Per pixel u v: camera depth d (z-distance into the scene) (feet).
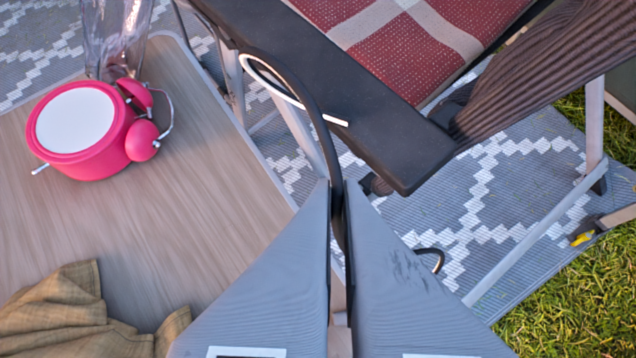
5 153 1.541
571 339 2.621
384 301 0.327
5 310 1.233
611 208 2.946
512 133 3.247
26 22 4.112
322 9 1.753
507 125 0.706
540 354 2.597
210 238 1.349
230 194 1.411
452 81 1.827
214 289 1.279
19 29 4.078
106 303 1.282
